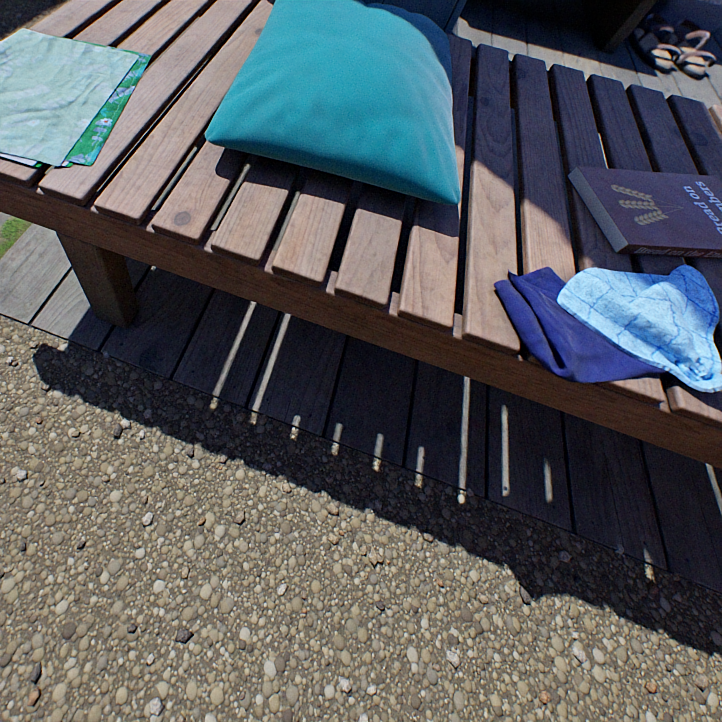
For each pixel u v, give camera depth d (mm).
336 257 831
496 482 626
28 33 577
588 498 629
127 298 648
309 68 460
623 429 436
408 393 689
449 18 809
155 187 451
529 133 594
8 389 624
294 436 634
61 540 530
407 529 581
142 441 605
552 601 556
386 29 509
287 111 444
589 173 527
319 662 494
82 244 507
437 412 676
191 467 594
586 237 486
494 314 409
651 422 409
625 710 506
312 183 482
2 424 596
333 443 635
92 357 666
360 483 608
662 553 600
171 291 745
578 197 526
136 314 712
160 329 702
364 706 479
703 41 1514
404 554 564
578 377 377
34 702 450
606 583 575
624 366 387
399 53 477
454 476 623
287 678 483
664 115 666
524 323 391
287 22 524
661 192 522
